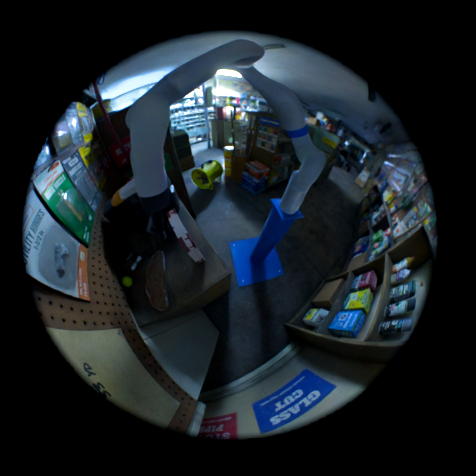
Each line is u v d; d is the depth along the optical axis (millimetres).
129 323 168
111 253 260
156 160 156
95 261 169
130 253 324
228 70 884
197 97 1834
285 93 116
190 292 276
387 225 596
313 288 1044
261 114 931
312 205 1719
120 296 204
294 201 445
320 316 633
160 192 208
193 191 1831
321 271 1139
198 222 1498
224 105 1793
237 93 2170
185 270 306
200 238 359
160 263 300
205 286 286
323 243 1338
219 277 299
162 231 299
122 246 337
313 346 504
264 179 1601
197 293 275
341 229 1470
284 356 616
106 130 236
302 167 309
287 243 1345
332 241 1352
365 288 395
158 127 107
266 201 1709
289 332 820
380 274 341
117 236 360
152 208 220
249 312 965
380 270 342
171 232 338
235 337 832
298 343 681
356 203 1946
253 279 1125
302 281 1098
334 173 2731
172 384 92
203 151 2866
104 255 219
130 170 602
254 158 1587
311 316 713
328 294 720
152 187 185
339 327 347
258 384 391
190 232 370
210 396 316
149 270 288
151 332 236
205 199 1721
